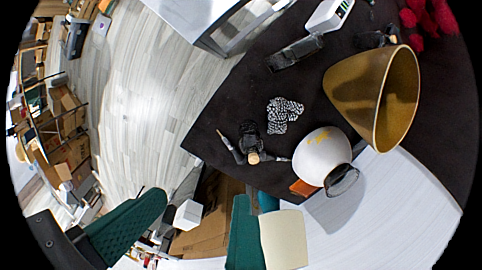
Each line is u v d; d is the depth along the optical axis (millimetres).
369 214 223
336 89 162
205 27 209
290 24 182
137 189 1322
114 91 785
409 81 87
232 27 683
